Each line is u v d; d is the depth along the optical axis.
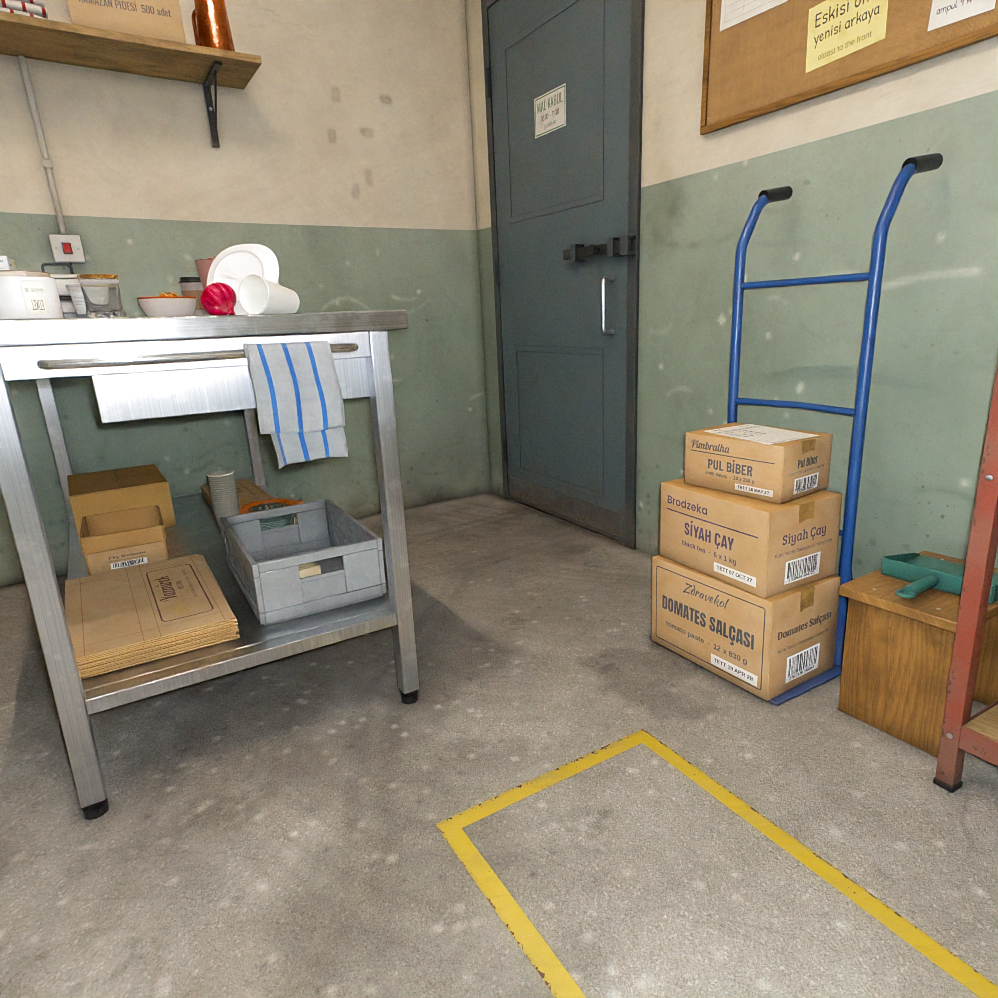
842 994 0.910
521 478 3.152
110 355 1.141
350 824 1.234
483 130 2.924
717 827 1.190
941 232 1.487
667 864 1.117
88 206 2.360
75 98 2.286
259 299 1.581
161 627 1.407
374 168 2.820
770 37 1.730
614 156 2.267
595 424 2.604
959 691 1.210
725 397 2.056
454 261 3.089
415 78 2.832
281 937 1.022
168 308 1.974
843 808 1.225
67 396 2.441
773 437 1.538
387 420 1.416
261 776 1.375
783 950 0.969
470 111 2.982
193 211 2.520
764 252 1.858
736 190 1.900
